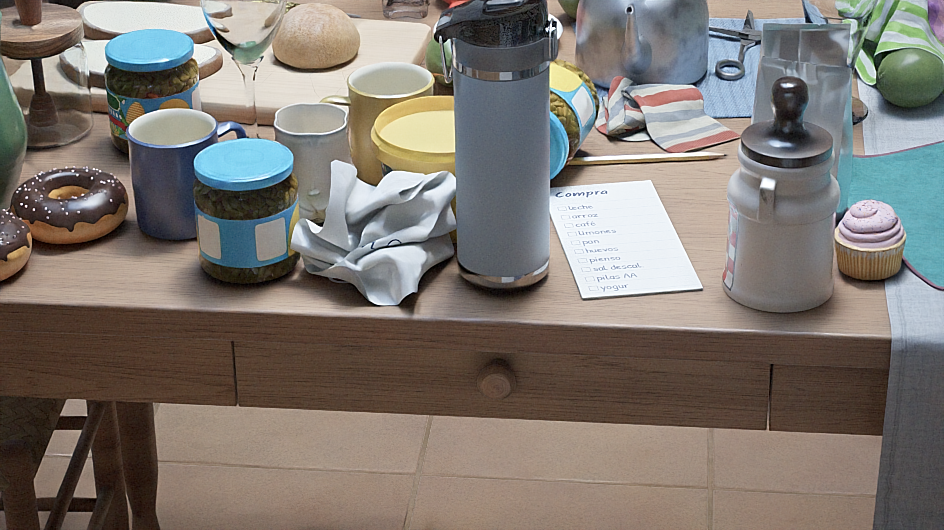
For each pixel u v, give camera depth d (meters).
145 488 2.715
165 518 2.848
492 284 1.818
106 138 2.112
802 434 3.008
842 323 1.777
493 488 2.900
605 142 2.090
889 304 1.802
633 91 2.117
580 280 1.841
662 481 2.910
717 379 1.871
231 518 2.846
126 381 1.938
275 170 1.806
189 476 2.934
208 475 2.936
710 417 1.890
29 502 2.185
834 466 2.937
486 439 3.007
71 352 1.929
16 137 1.934
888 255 1.827
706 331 1.772
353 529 2.820
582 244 1.899
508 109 1.740
